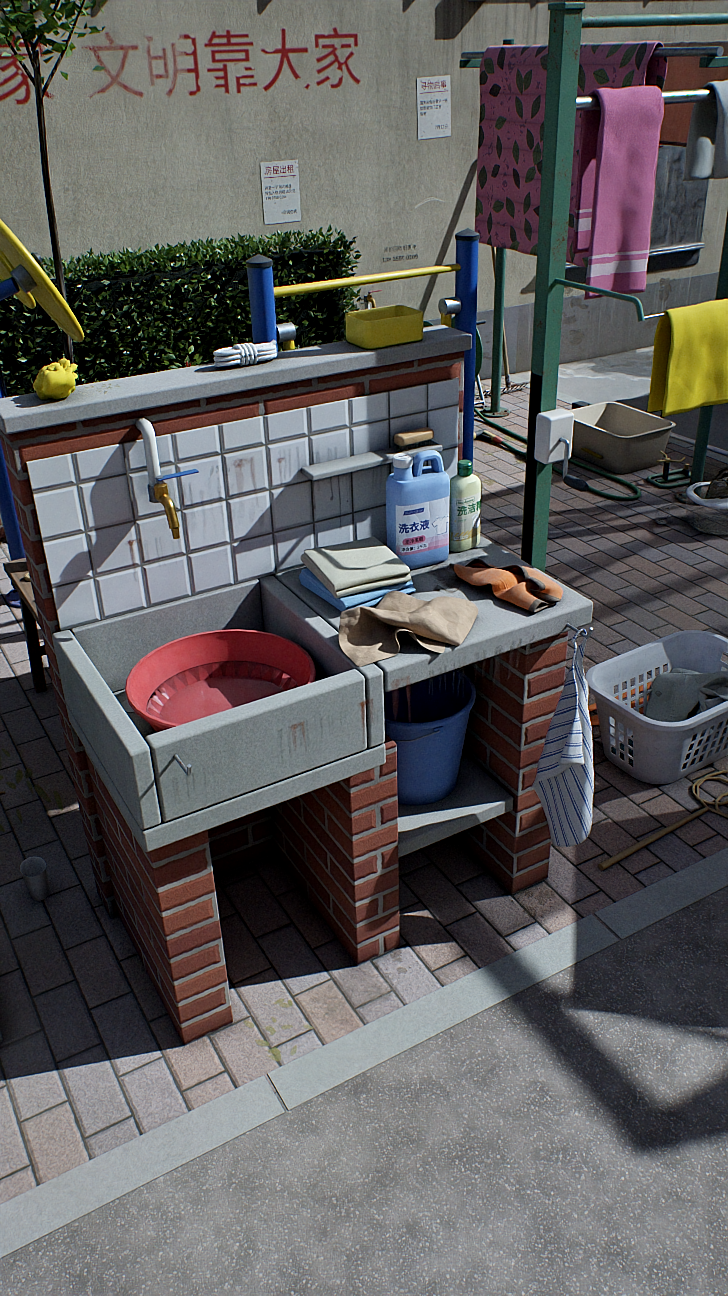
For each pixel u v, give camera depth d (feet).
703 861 8.550
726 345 6.942
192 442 6.756
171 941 6.627
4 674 11.475
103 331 15.714
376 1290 5.684
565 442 7.534
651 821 9.017
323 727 6.274
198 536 7.075
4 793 9.603
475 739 8.098
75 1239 5.976
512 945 7.824
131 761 5.676
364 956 7.677
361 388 7.251
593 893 8.277
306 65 16.573
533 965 7.639
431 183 18.548
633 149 6.985
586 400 19.583
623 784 9.475
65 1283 5.764
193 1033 7.102
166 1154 6.412
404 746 7.395
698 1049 6.976
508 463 16.775
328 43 16.598
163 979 7.091
